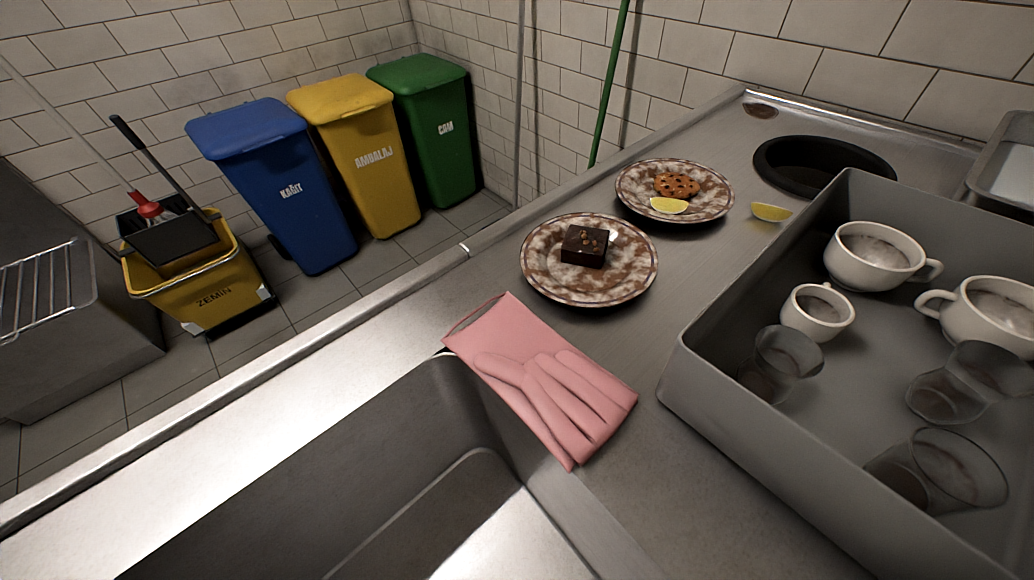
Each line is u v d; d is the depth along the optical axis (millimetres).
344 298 1716
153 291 1291
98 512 357
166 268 1626
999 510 325
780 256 524
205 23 1439
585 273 535
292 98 1554
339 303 1697
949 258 475
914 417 381
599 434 366
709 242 575
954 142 714
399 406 468
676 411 389
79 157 1404
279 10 1560
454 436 607
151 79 1422
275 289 1774
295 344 463
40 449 1300
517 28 1414
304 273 1840
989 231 435
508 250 583
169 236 1449
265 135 1342
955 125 714
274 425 408
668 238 586
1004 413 380
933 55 689
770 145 742
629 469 362
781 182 659
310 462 412
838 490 278
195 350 1555
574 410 382
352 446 447
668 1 975
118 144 1454
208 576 397
